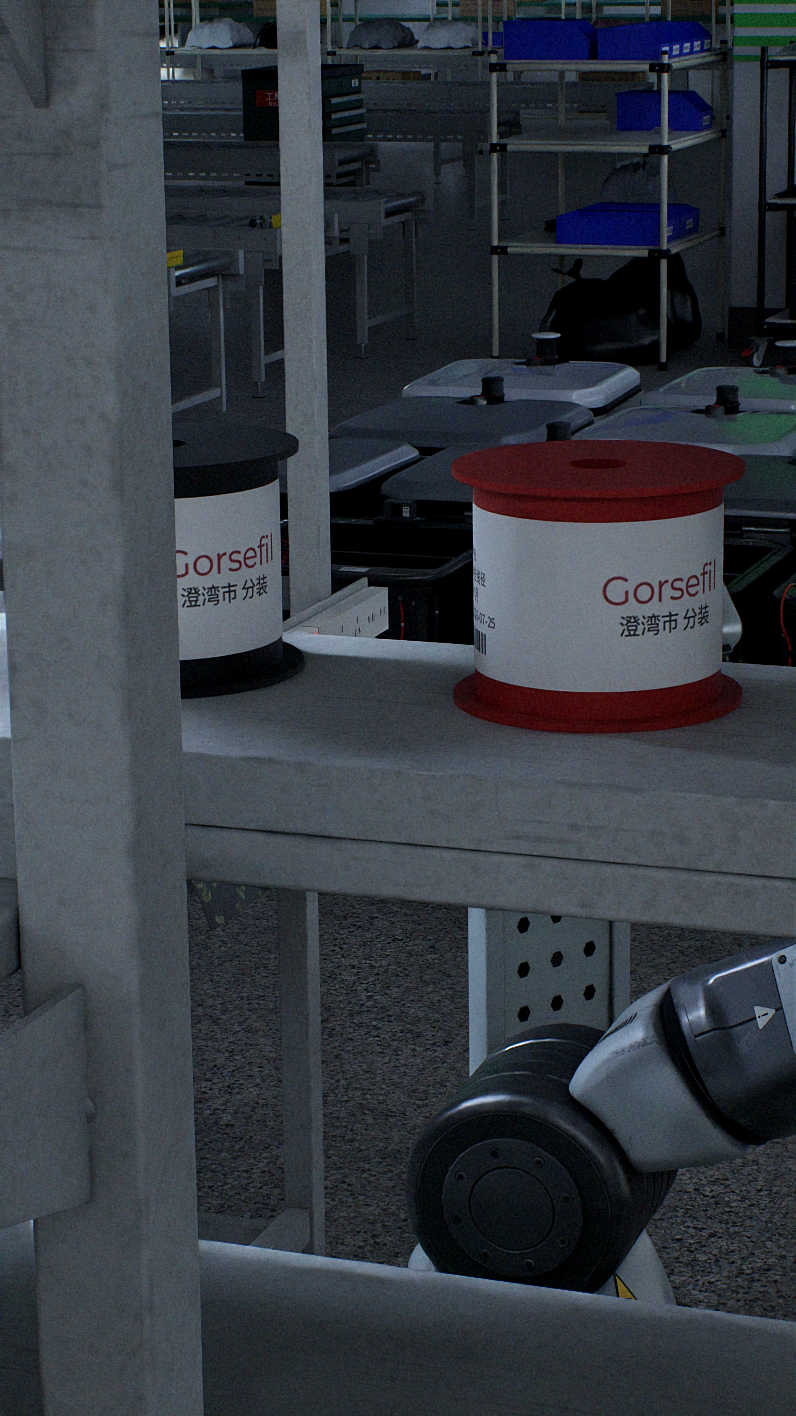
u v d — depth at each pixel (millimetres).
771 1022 1502
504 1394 1270
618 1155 1536
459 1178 1553
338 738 1165
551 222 13170
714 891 999
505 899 1025
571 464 1203
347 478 6960
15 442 929
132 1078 966
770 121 12849
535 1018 1722
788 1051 1493
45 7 893
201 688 1230
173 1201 995
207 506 1220
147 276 928
